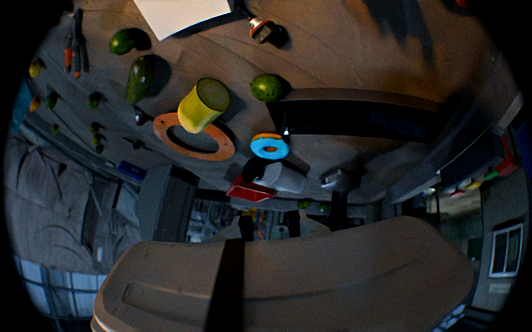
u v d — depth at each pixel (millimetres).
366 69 173
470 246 2949
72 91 187
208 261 73
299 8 115
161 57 185
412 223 72
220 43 172
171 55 185
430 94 157
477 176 122
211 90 229
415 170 369
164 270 65
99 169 1296
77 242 1464
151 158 685
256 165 514
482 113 88
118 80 214
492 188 928
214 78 238
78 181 1630
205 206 5953
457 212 3231
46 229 760
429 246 51
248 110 314
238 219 129
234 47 179
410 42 103
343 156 423
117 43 104
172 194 707
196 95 209
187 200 780
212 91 231
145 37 139
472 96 98
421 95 169
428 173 300
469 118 128
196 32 151
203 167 696
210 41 168
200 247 83
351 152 395
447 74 106
